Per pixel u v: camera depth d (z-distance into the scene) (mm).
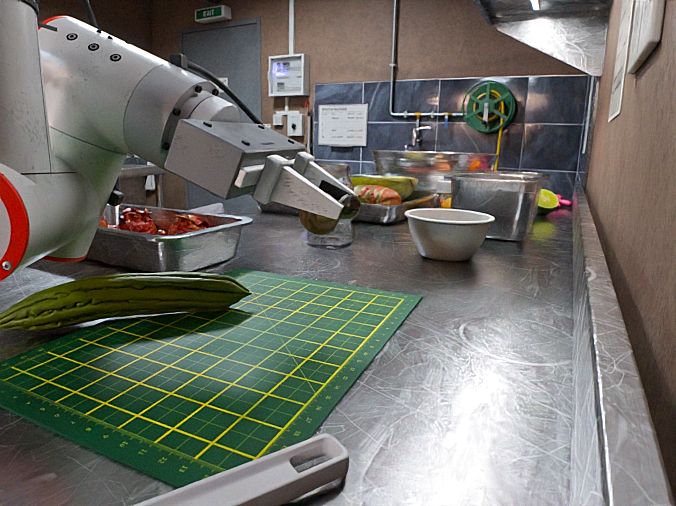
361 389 274
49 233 278
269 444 217
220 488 178
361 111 3504
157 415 238
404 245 682
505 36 2943
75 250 372
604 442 133
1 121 244
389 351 327
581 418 194
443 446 222
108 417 234
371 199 886
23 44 251
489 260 602
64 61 324
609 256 532
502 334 360
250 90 3972
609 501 109
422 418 245
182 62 349
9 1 239
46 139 276
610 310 246
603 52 1278
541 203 1038
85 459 204
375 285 482
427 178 1265
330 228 357
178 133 284
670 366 208
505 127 3052
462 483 197
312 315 387
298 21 3620
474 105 2945
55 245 303
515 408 256
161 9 4264
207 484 176
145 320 365
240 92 4026
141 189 3177
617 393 160
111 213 691
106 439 216
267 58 3824
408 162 1260
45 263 534
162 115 316
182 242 481
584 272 332
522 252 655
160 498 166
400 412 251
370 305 414
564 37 1317
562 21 1310
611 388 163
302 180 308
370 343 334
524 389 277
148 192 4624
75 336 330
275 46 3765
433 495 190
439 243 572
